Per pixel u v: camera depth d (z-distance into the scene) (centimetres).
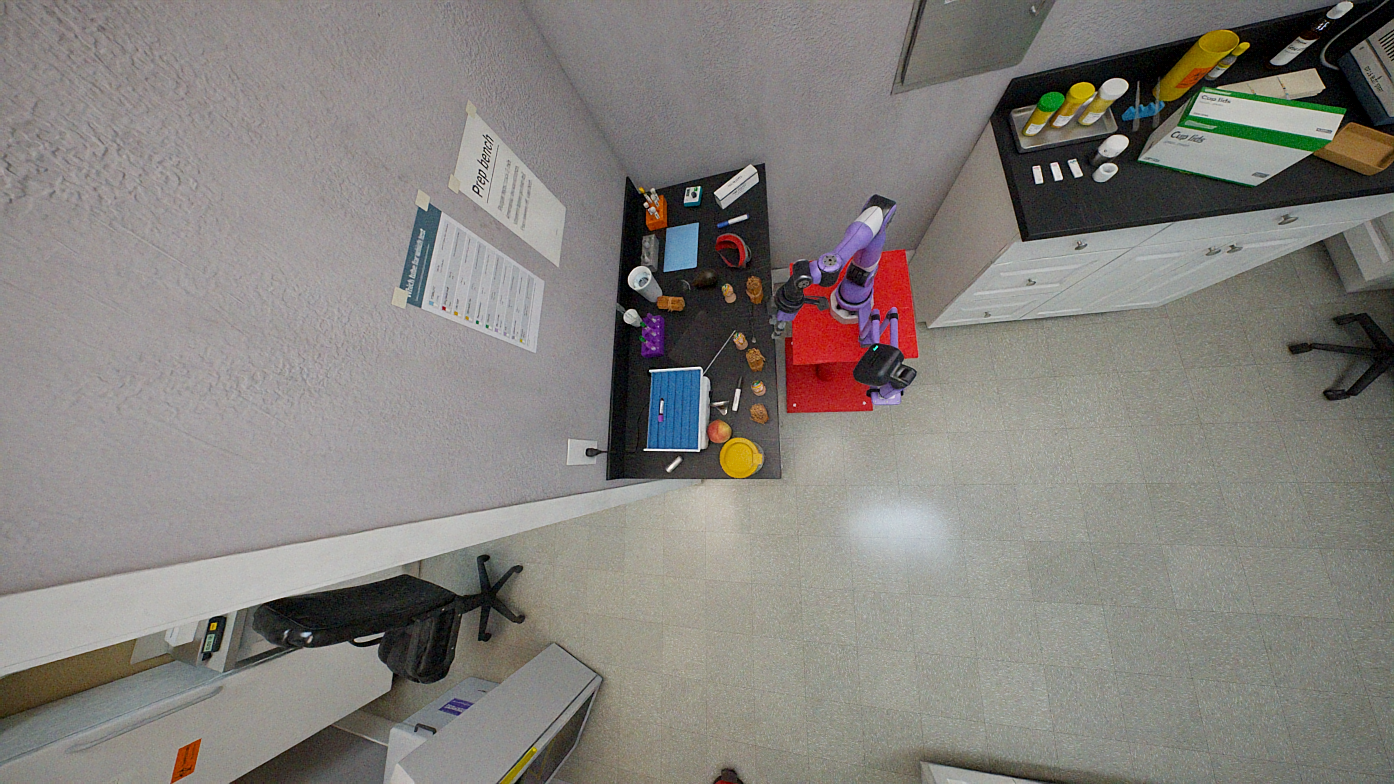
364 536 41.2
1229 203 78.1
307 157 38.0
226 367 31.7
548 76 81.2
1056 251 100.4
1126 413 145.5
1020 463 153.1
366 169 43.8
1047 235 89.4
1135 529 137.0
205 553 29.9
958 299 133.4
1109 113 88.0
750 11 76.3
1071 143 90.3
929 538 157.3
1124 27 78.3
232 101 32.5
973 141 110.3
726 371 104.5
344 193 41.4
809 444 180.9
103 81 25.8
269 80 35.1
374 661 203.5
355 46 42.8
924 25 77.7
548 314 78.5
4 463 21.8
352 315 41.9
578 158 92.6
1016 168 93.7
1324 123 65.8
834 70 89.1
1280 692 116.2
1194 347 143.0
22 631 21.6
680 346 109.5
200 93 30.5
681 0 74.0
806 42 82.6
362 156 43.4
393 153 47.1
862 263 74.1
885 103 98.0
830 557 167.3
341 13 41.3
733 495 186.4
